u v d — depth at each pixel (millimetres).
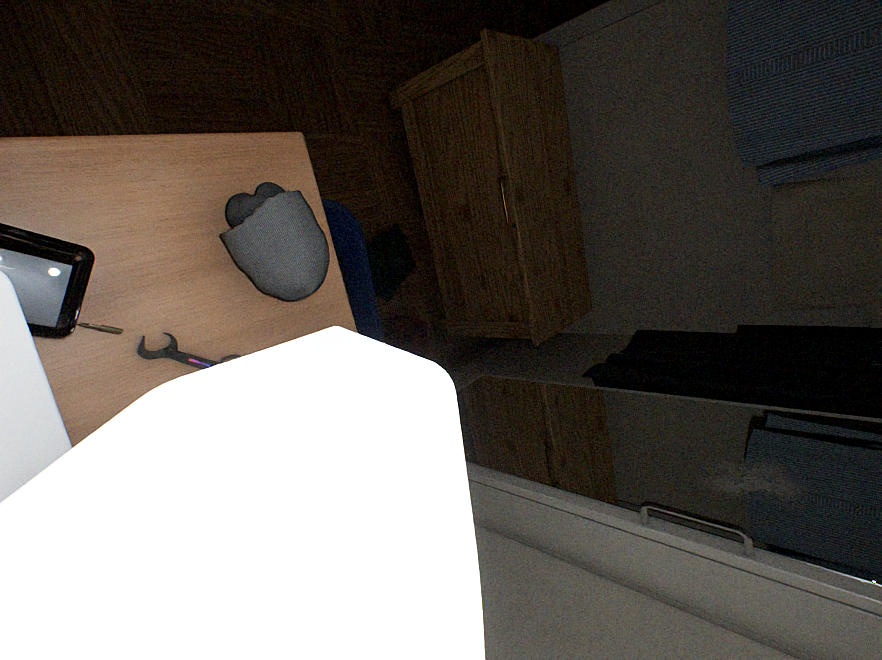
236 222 317
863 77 1060
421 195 1582
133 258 300
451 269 1616
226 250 343
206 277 334
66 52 937
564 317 1561
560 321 1542
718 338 1274
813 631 505
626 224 1595
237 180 348
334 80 1399
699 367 1142
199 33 1119
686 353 1231
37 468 69
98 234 287
